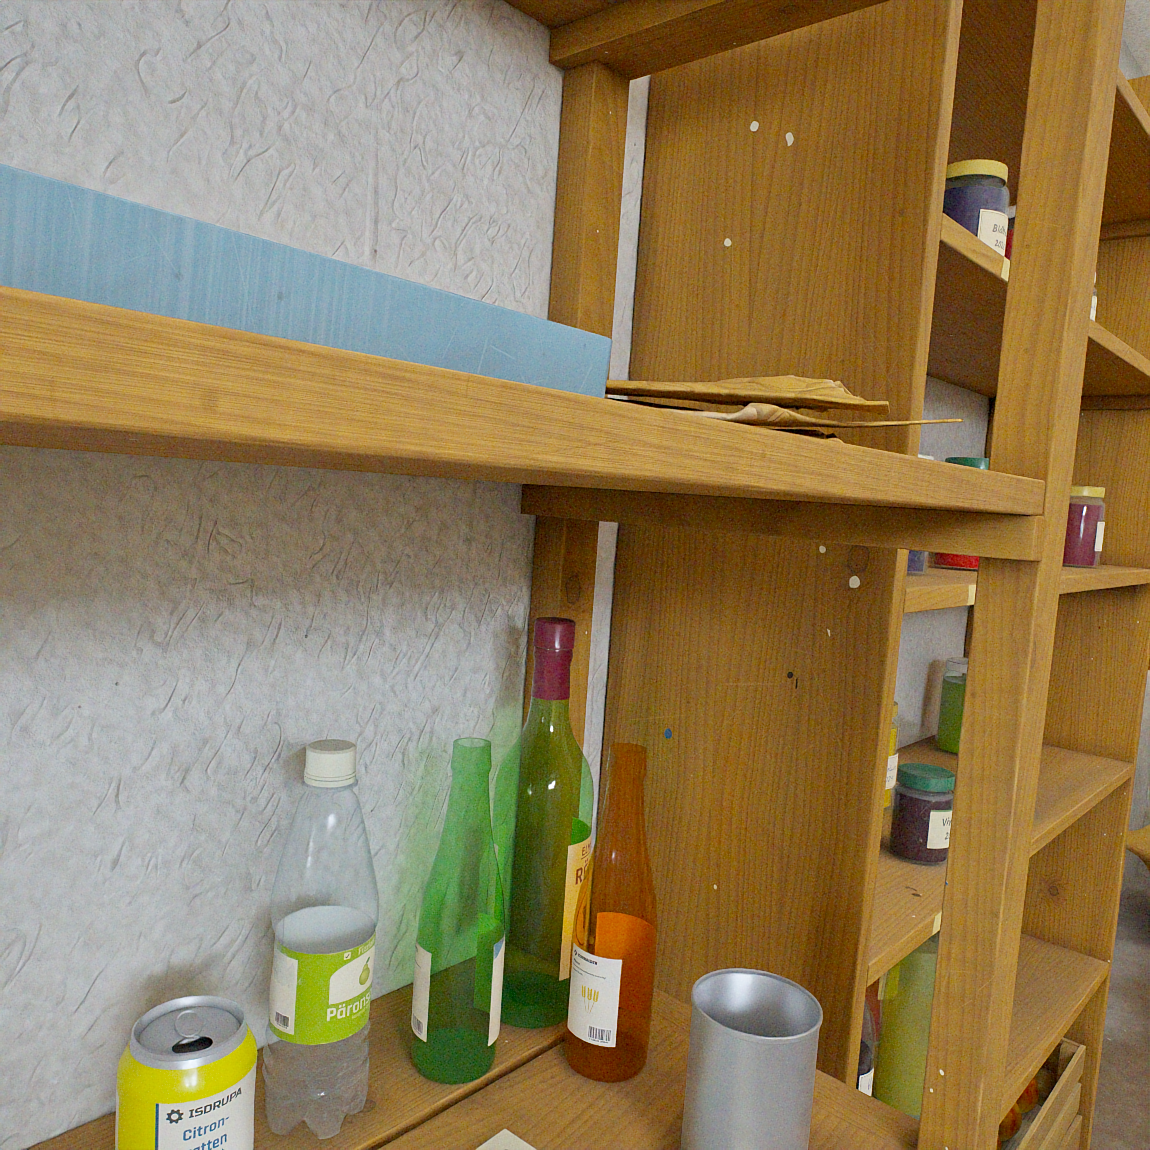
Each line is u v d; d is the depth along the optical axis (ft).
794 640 2.473
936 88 2.197
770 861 2.534
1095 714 4.833
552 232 2.539
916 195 2.234
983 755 1.802
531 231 2.482
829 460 1.084
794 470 1.027
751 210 2.534
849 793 2.377
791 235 2.456
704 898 2.680
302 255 0.819
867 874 2.356
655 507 2.242
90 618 1.755
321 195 2.015
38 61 1.594
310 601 2.103
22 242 0.650
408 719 2.350
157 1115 1.457
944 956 1.859
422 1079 2.045
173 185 1.782
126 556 1.792
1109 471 4.769
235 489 1.941
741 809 2.592
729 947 2.626
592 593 2.635
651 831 2.803
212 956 2.018
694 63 2.648
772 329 2.498
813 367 2.421
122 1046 1.890
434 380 0.645
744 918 2.592
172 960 1.950
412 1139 1.856
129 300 0.712
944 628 5.029
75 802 1.771
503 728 2.606
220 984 2.039
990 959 1.800
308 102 1.969
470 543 2.440
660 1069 2.139
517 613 2.598
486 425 0.685
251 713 2.024
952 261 2.457
